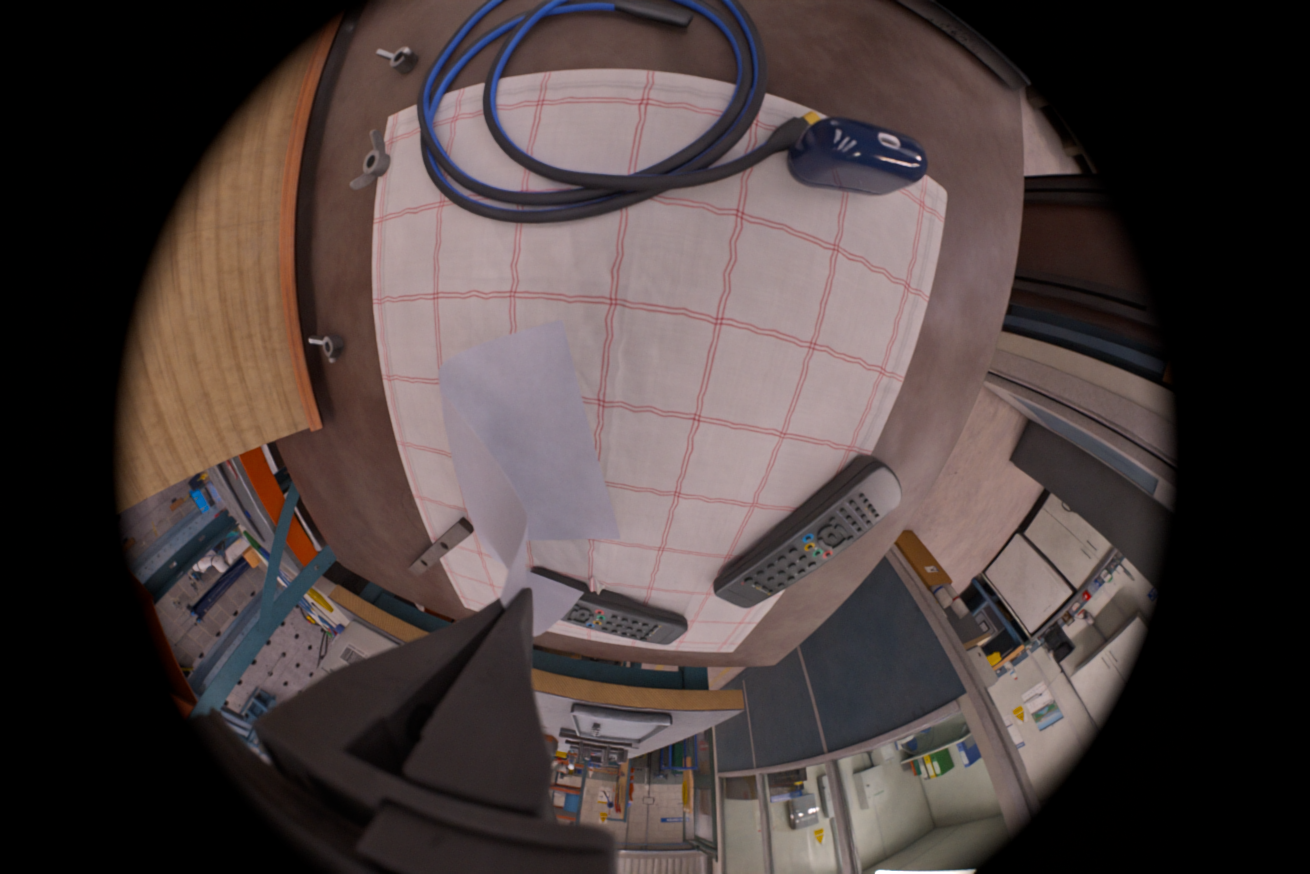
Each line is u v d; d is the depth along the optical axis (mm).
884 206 85
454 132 76
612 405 150
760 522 185
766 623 257
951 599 787
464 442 112
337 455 185
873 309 113
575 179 88
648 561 209
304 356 120
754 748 1499
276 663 1746
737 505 178
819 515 156
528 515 192
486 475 108
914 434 146
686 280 118
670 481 171
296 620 2505
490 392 147
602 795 3709
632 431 157
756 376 137
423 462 177
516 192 93
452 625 56
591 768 4199
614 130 82
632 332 131
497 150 85
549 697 281
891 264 100
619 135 84
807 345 127
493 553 180
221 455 74
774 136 73
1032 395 461
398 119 63
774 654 303
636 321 128
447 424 119
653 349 134
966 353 114
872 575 1138
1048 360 353
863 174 61
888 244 95
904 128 58
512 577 79
